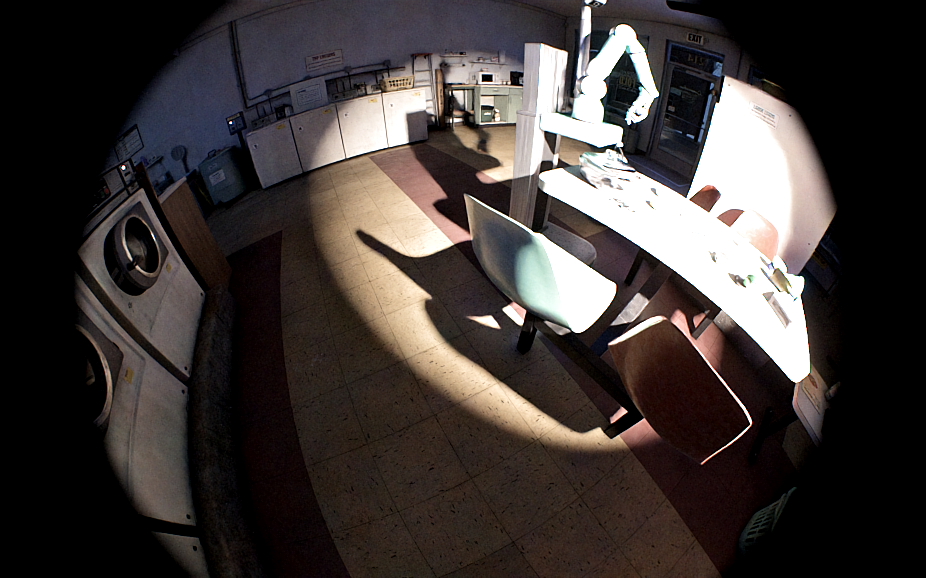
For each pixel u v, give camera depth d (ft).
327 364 3.961
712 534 1.633
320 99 9.528
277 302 4.906
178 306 2.907
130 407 1.257
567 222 6.659
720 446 1.010
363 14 7.566
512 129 14.664
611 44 1.859
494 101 14.791
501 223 1.828
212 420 2.499
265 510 2.275
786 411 2.451
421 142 12.370
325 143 10.025
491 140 12.392
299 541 2.080
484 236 2.231
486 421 3.377
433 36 10.094
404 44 9.895
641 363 1.590
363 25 8.090
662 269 2.451
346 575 1.867
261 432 3.076
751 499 1.708
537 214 4.451
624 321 2.717
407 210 7.132
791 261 2.218
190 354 2.925
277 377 3.748
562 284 3.016
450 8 8.920
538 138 3.273
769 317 1.341
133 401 1.343
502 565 2.061
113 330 1.287
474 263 5.517
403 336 4.335
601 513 2.370
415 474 2.894
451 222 6.616
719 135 2.718
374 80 10.854
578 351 2.941
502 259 2.207
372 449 3.096
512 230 1.790
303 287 5.182
